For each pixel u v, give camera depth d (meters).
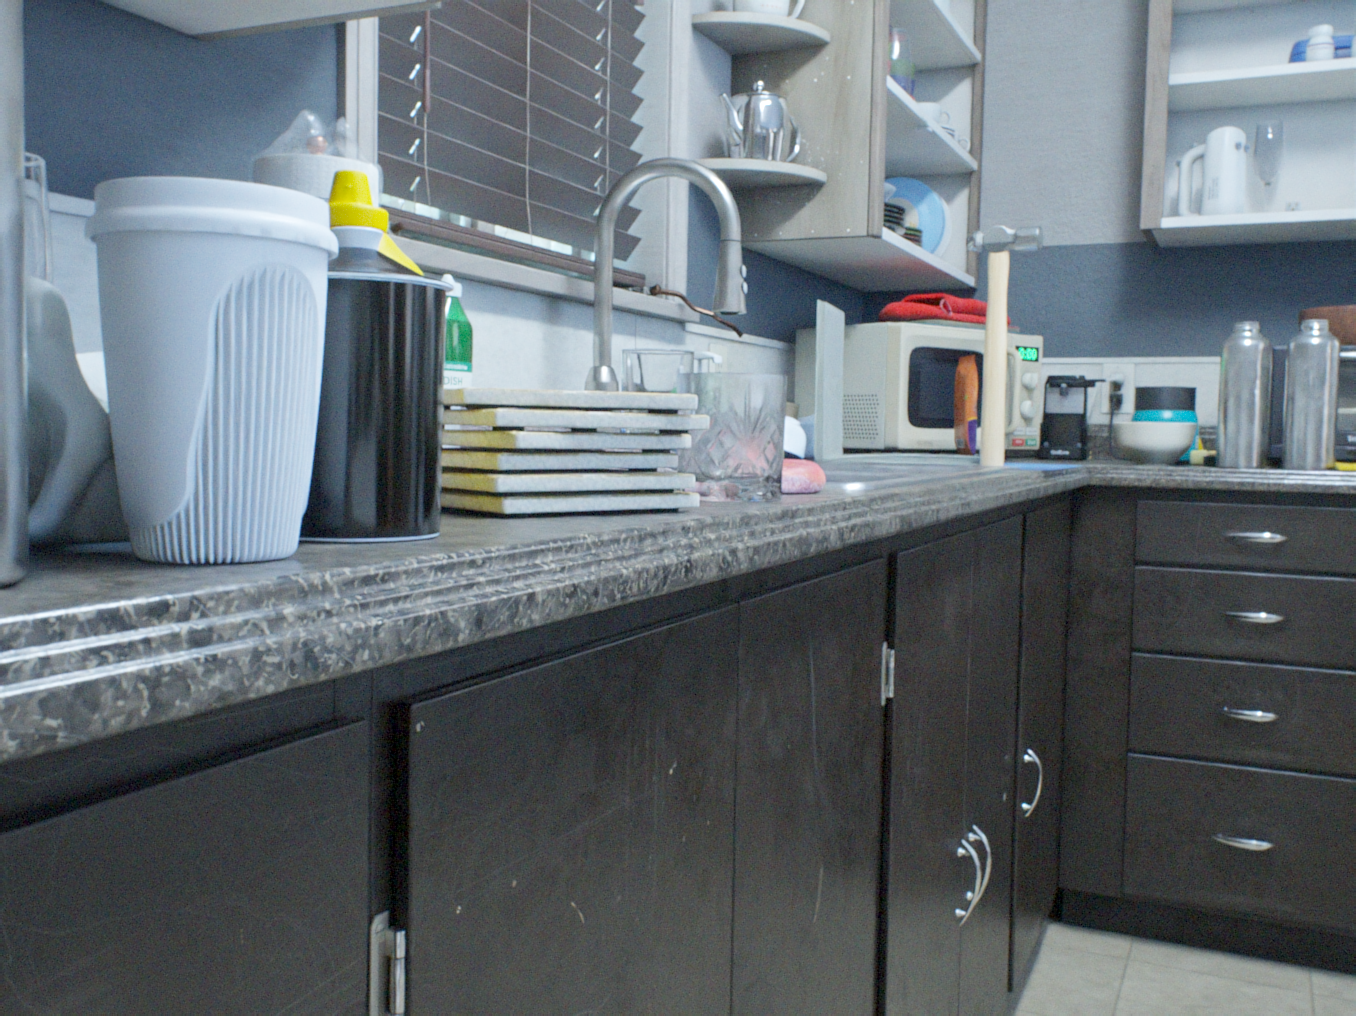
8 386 0.387
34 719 0.336
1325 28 2.534
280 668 0.420
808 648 0.994
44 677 0.343
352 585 0.464
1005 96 3.023
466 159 1.680
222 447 0.462
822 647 1.027
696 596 0.817
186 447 0.454
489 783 0.584
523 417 0.728
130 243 0.448
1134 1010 2.153
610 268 1.730
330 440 0.556
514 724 0.602
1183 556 2.329
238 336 0.459
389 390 0.562
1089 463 2.519
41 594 0.382
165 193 0.444
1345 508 2.219
